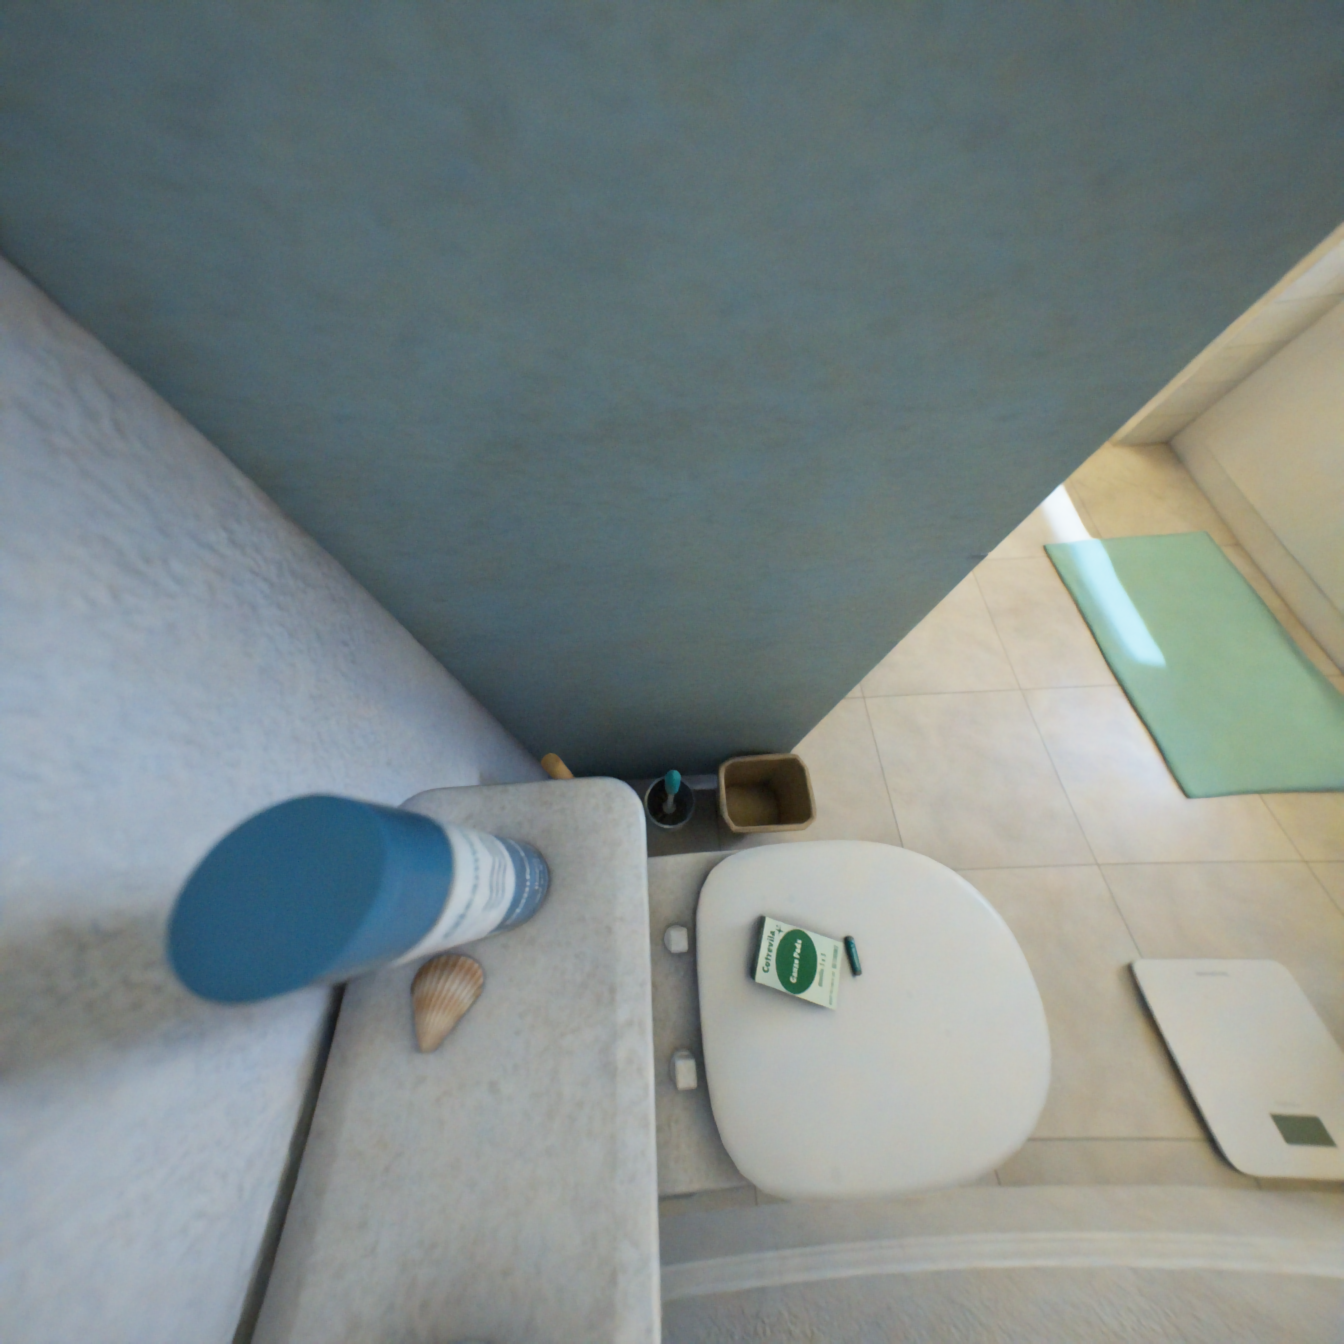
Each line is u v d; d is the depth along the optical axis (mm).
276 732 308
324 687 351
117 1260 236
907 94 177
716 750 990
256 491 306
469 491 316
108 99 174
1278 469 1495
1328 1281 808
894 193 199
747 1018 611
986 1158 577
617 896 374
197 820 258
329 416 265
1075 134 192
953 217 207
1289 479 1474
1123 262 231
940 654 1379
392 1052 333
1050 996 1048
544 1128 320
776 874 682
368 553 365
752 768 1058
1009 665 1372
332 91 170
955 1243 810
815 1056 599
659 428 282
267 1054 302
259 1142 300
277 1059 309
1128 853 1175
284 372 245
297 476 299
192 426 270
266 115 175
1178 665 1384
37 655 203
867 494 344
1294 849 1199
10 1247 204
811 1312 722
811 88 174
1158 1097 995
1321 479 1419
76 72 170
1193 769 1256
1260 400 1533
